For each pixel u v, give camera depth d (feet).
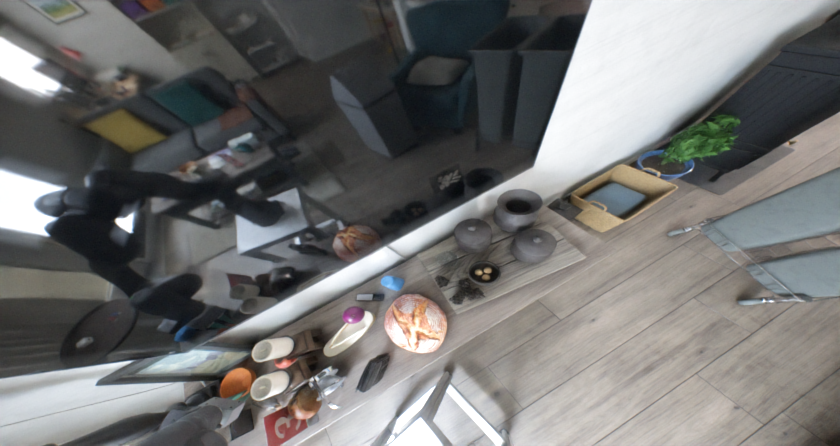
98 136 0.695
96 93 0.627
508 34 1.074
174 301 1.452
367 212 1.677
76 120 0.649
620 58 1.945
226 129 0.839
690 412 3.096
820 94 3.070
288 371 2.277
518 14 1.019
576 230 2.956
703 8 1.939
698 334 3.507
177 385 3.087
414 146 1.366
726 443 2.896
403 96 1.071
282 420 2.215
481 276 2.695
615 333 3.712
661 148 5.402
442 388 3.143
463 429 3.449
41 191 0.734
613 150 4.005
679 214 4.523
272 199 1.184
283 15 0.677
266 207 1.207
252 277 1.642
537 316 4.057
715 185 4.678
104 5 0.529
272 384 2.072
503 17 0.997
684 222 4.424
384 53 0.887
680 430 3.028
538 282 2.708
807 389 3.004
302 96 0.871
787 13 2.856
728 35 2.566
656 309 3.777
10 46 0.514
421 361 2.507
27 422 2.077
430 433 2.096
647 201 4.578
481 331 2.549
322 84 0.871
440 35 0.933
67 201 0.786
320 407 2.384
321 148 1.085
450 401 3.657
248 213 1.183
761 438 2.864
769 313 3.478
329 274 2.192
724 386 3.163
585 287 4.155
